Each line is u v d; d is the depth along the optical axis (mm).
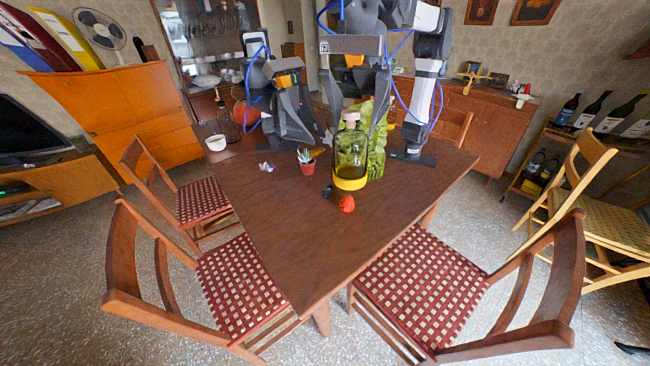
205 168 2207
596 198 1318
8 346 845
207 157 797
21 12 1165
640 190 1150
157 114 1699
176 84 1971
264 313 592
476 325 877
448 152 761
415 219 490
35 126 1320
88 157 1447
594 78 1102
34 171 1285
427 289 632
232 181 647
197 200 1045
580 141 810
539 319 255
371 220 491
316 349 851
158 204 792
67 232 1433
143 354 794
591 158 679
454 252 740
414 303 599
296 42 4458
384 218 495
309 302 339
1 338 873
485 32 1458
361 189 590
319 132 432
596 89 1113
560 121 1212
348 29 288
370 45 232
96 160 1502
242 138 937
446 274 669
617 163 1171
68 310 945
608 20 1001
